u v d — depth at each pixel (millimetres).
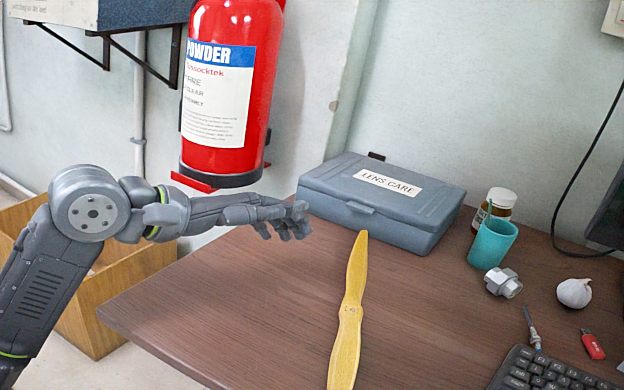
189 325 493
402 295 588
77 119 1369
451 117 803
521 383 437
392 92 838
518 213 815
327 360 474
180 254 1388
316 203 726
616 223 557
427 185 751
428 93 804
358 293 568
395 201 687
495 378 451
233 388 423
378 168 786
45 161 1592
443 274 640
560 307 594
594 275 675
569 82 673
